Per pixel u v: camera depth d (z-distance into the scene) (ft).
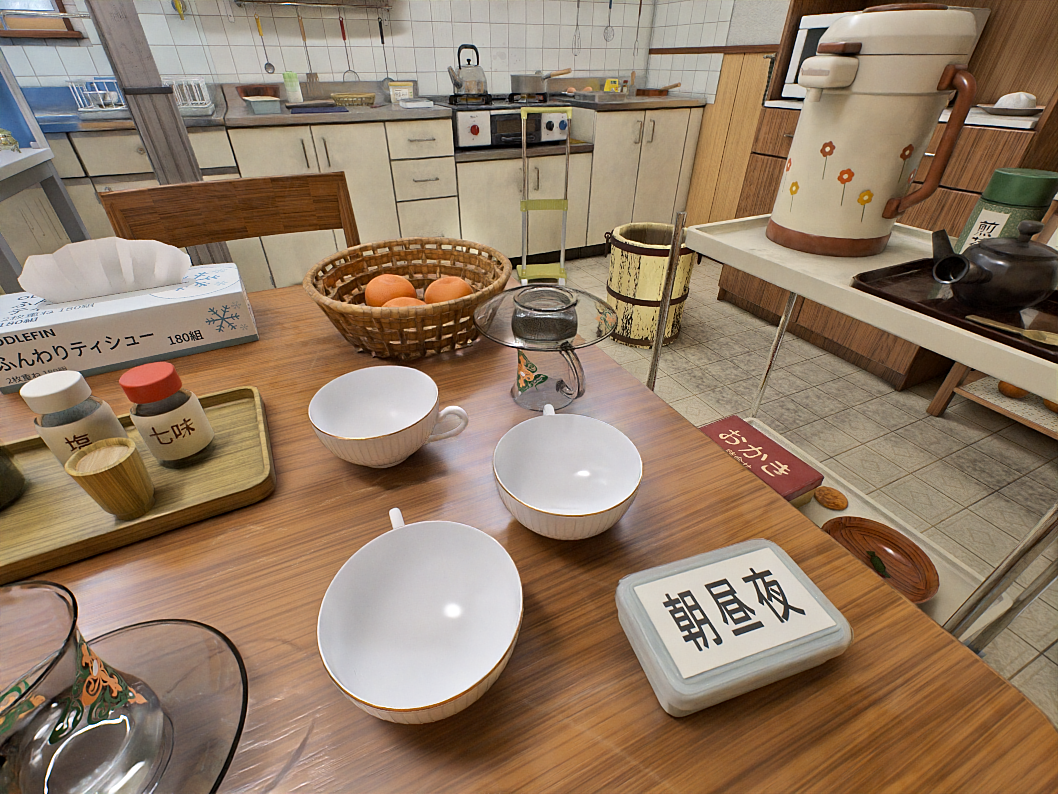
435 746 0.793
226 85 7.437
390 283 2.049
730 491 1.261
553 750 0.788
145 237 2.774
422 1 7.954
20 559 1.023
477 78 7.683
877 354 5.952
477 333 1.901
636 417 1.524
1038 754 0.782
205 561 1.088
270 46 7.445
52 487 1.255
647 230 6.872
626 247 6.137
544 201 7.782
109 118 5.962
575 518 0.962
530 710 0.837
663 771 0.765
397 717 0.688
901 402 5.720
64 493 1.237
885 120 2.204
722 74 8.579
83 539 1.065
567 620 0.971
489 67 8.876
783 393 5.880
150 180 6.230
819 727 0.815
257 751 0.788
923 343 1.844
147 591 1.027
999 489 4.558
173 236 2.851
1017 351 1.616
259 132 6.447
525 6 8.616
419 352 1.853
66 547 1.054
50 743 0.596
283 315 2.142
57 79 6.679
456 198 8.009
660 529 1.160
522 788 0.747
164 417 1.213
